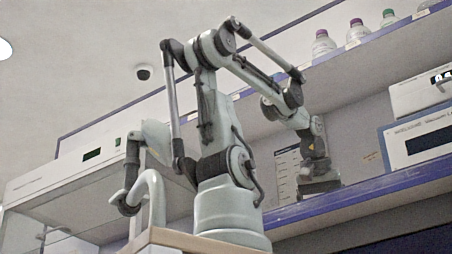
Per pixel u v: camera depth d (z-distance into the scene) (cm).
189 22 334.1
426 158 109.1
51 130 423.2
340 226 90.8
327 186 113.1
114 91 385.8
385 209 87.4
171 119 92.1
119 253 56.2
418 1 177.0
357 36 169.2
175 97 94.0
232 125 89.8
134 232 138.5
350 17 191.1
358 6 191.1
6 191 183.2
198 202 83.1
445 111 111.1
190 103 221.7
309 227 92.7
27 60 362.3
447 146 107.7
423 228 82.6
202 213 81.3
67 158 170.4
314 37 197.1
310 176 108.7
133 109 242.7
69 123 415.8
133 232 138.7
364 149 165.2
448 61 159.4
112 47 351.7
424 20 147.2
